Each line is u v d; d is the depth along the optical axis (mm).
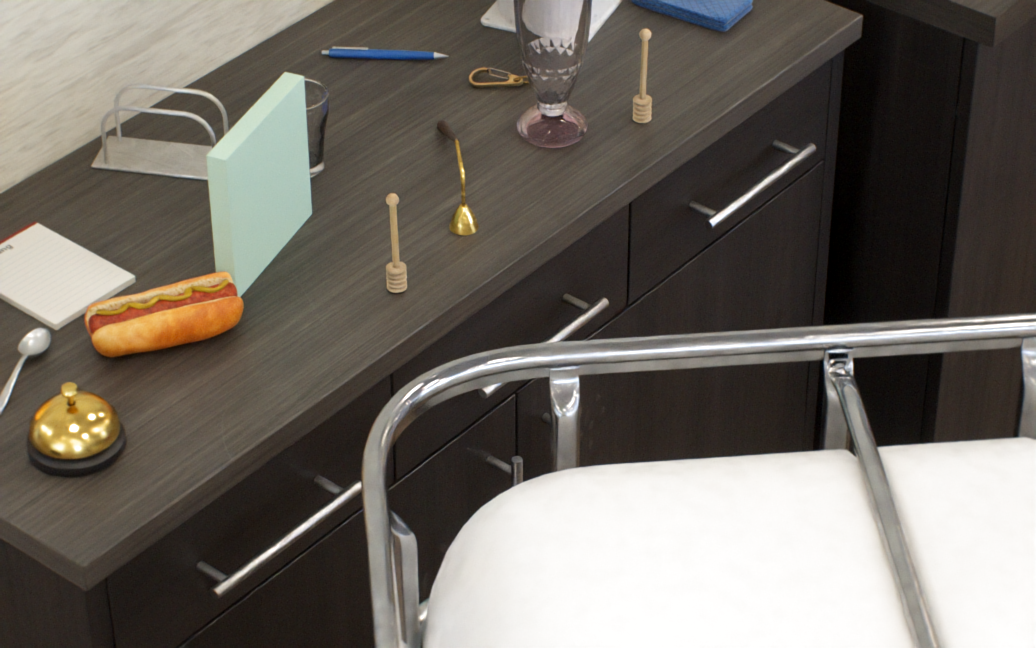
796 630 1907
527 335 2811
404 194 2804
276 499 2563
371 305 2648
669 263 2992
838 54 3119
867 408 3530
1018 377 3632
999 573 1954
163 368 2568
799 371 3362
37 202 2794
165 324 2563
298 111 2684
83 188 2815
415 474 2743
